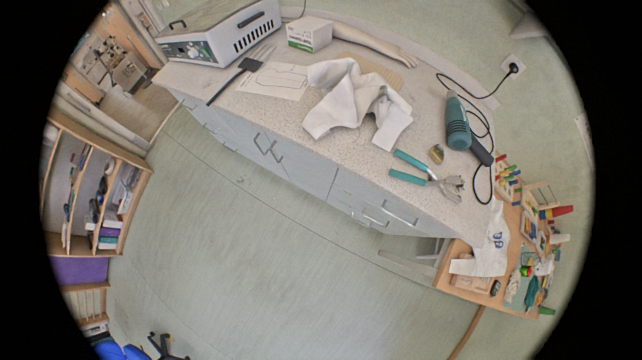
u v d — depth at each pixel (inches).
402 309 40.37
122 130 37.13
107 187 31.50
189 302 39.46
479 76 14.66
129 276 38.94
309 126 14.14
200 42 12.72
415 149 14.56
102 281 30.75
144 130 56.70
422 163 13.52
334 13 18.13
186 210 47.59
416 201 13.33
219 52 14.44
